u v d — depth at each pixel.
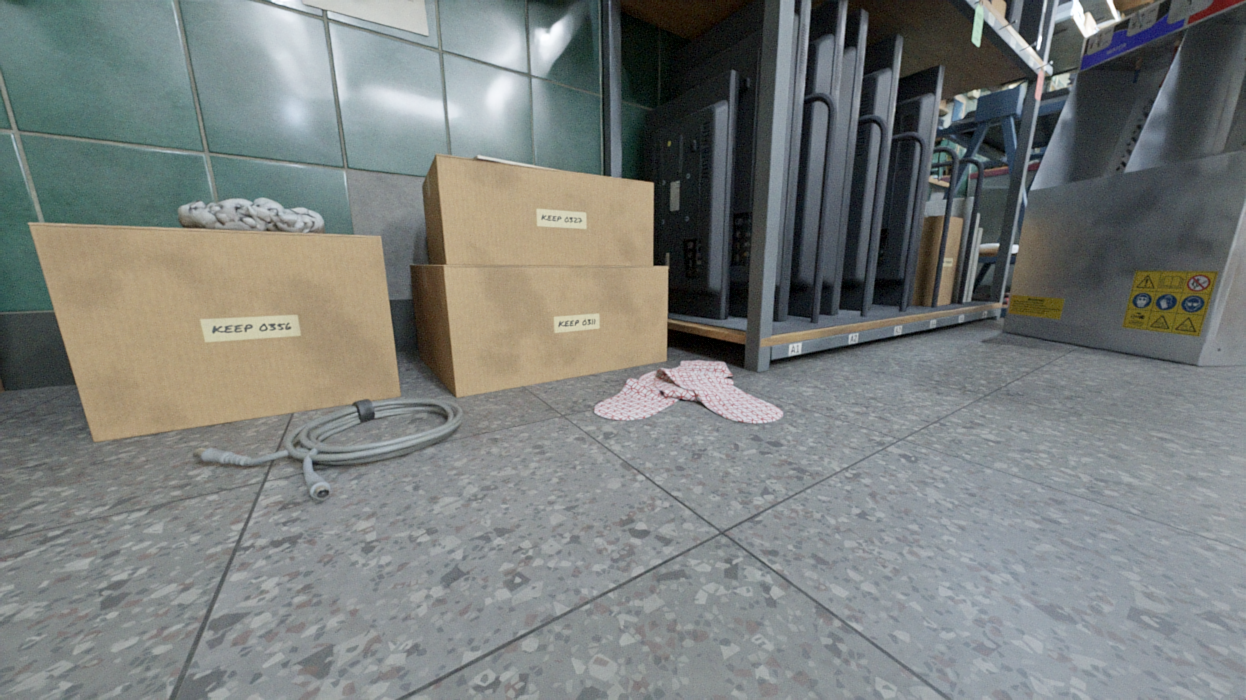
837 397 0.636
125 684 0.197
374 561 0.279
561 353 0.716
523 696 0.192
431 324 0.718
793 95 0.874
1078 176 1.203
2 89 0.595
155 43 0.667
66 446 0.450
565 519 0.326
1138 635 0.226
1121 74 1.151
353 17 0.801
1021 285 1.227
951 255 1.414
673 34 1.217
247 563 0.276
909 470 0.409
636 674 0.203
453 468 0.407
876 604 0.246
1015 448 0.460
